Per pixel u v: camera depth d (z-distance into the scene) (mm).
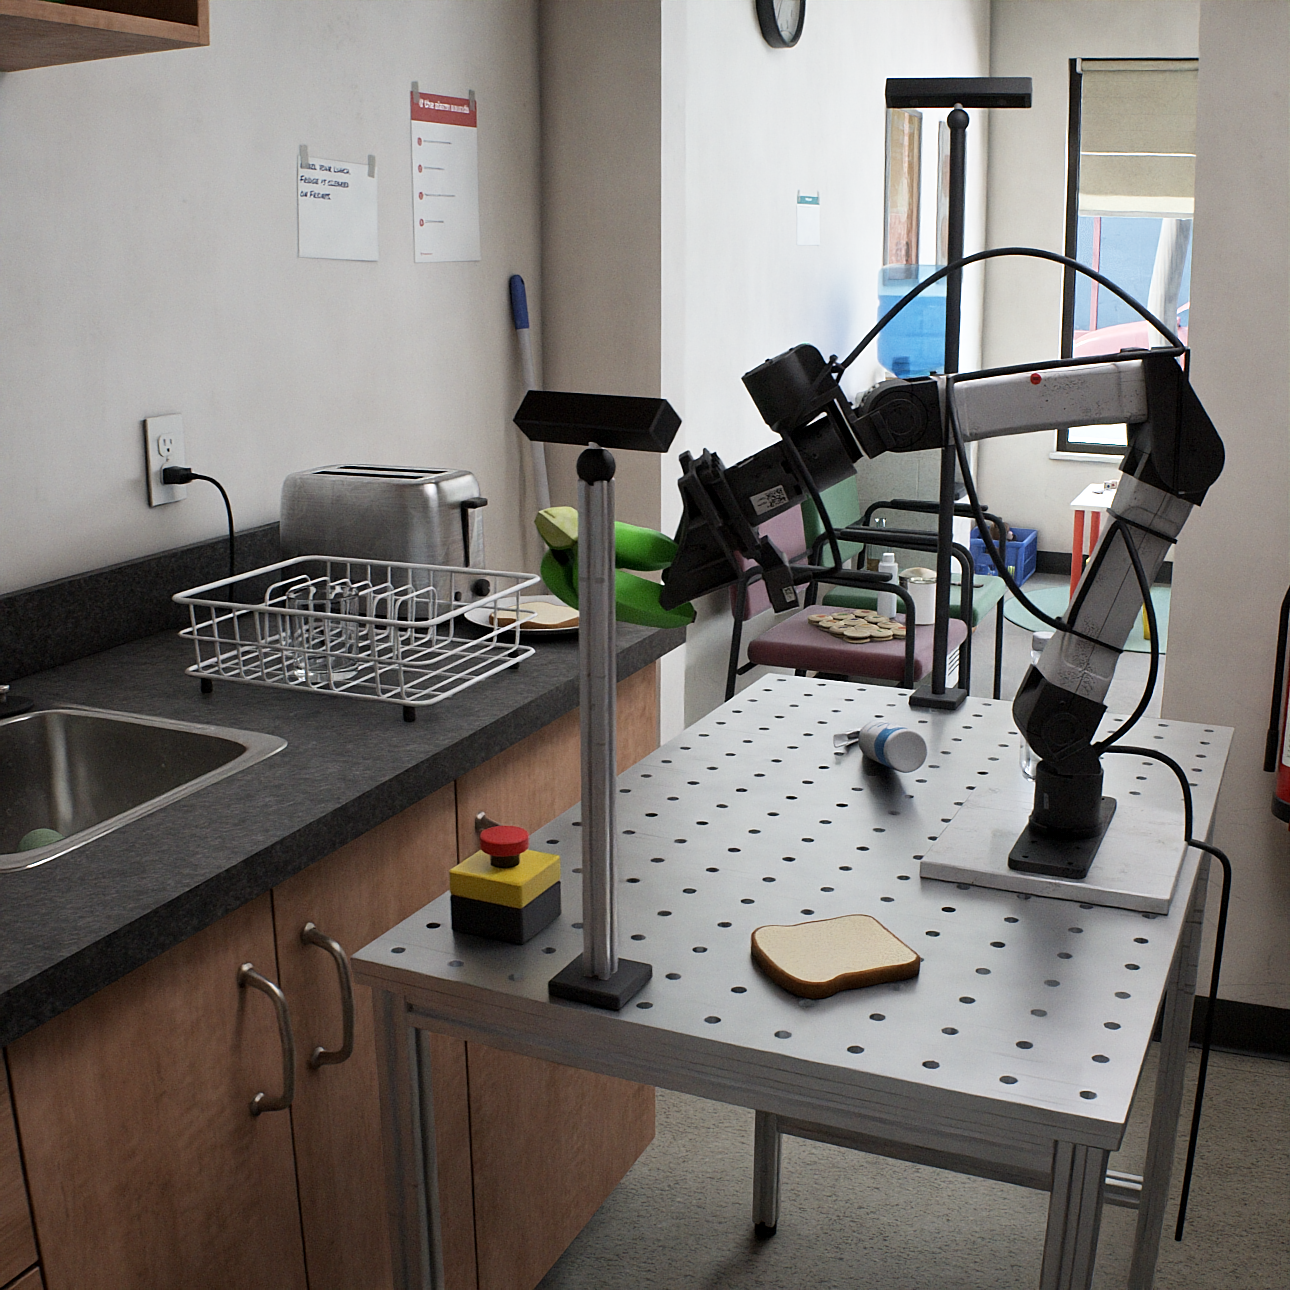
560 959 1196
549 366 2933
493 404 2777
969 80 1705
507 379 2816
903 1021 1094
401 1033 1207
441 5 2468
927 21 5455
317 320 2256
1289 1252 2098
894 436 1279
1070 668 1332
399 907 1522
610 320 2861
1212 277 2417
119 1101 1153
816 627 3917
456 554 1993
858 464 4818
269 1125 1343
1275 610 2494
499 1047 1168
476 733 1559
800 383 1287
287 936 1348
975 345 6693
